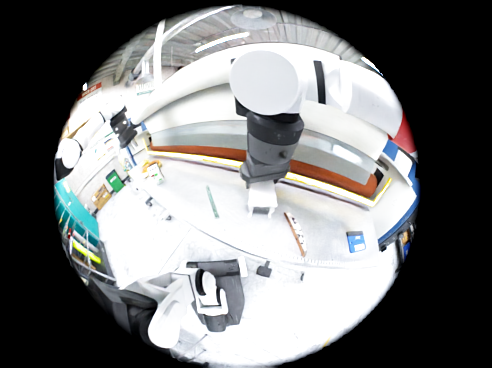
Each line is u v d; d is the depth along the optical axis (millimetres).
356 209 229
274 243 211
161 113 393
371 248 98
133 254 758
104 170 1343
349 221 205
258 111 79
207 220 268
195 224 258
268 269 680
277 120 103
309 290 512
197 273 322
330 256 153
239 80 59
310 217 250
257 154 157
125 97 1049
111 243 729
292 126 101
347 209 241
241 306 438
